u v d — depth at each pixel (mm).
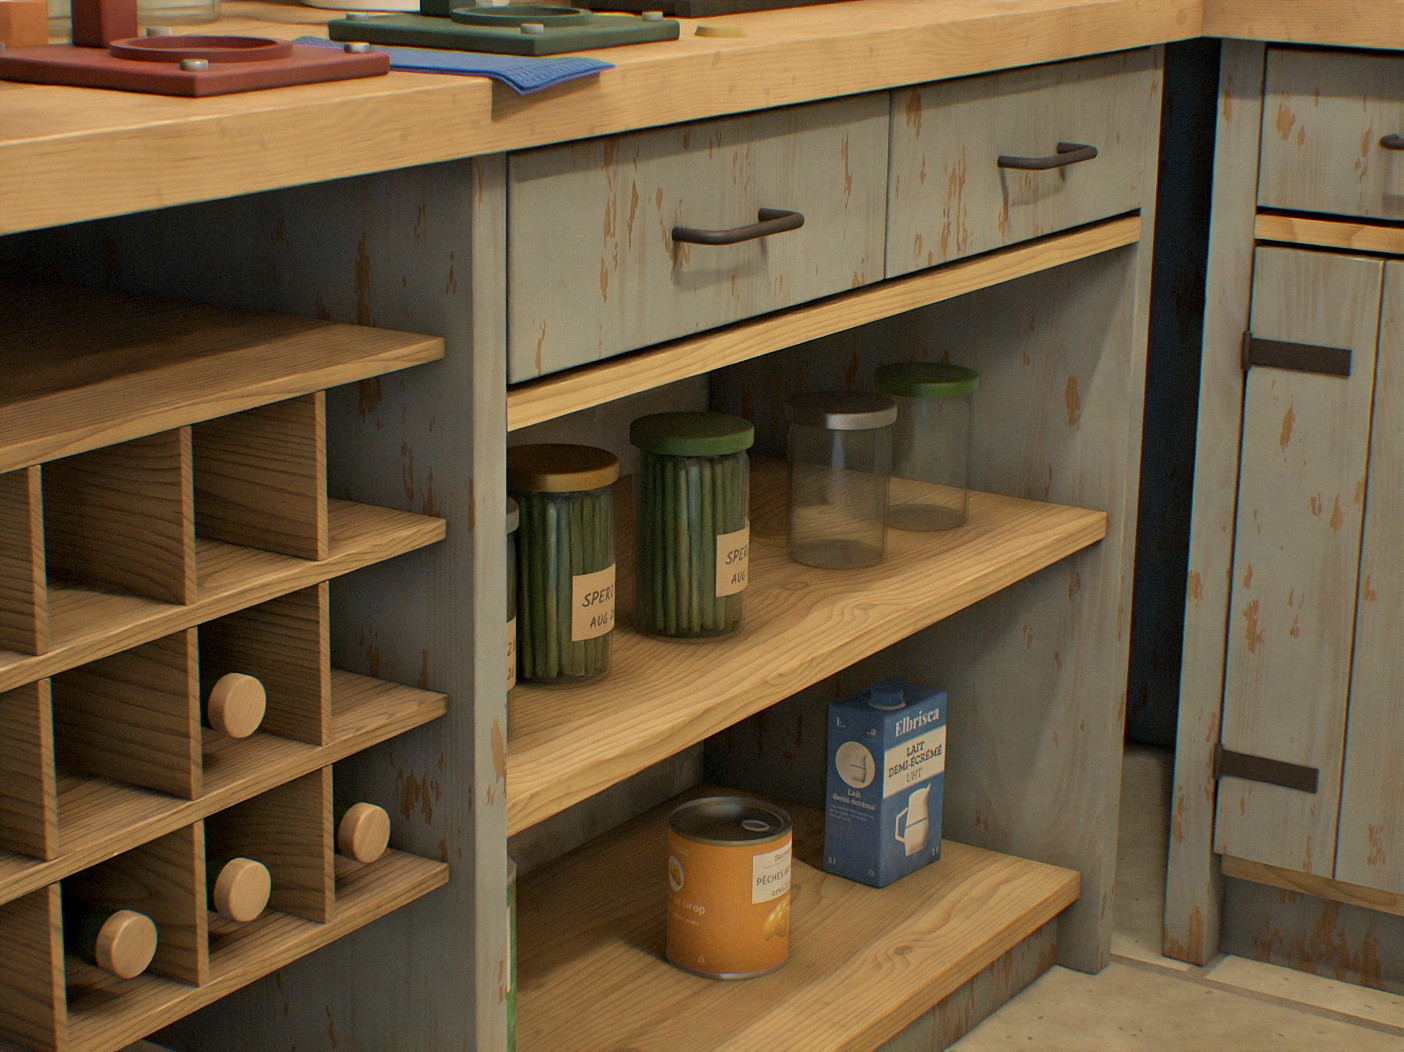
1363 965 2418
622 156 1609
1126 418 2307
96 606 1381
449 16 1666
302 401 1449
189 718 1400
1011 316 2346
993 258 2047
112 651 1343
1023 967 2399
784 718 2562
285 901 1535
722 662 1917
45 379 1407
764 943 2192
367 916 1551
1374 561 2286
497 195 1516
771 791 2587
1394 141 2166
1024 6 1998
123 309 1596
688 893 2184
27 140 1179
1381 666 2303
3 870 1317
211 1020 1751
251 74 1363
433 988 1640
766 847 2170
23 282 1676
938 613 2093
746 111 1667
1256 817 2395
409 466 1564
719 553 1939
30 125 1224
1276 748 2371
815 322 1835
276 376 1423
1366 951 2414
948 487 2408
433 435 1550
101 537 1407
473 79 1441
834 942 2264
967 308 2367
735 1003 2147
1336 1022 2355
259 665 1507
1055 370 2334
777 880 2187
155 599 1395
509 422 1559
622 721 1793
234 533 1496
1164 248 2899
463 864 1606
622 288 1631
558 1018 2116
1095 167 2167
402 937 1645
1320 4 2182
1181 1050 2296
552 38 1571
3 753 1329
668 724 1789
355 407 1577
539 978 2186
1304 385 2288
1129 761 2982
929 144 1928
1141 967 2463
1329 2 2177
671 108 1596
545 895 2350
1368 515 2281
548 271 1565
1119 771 2409
